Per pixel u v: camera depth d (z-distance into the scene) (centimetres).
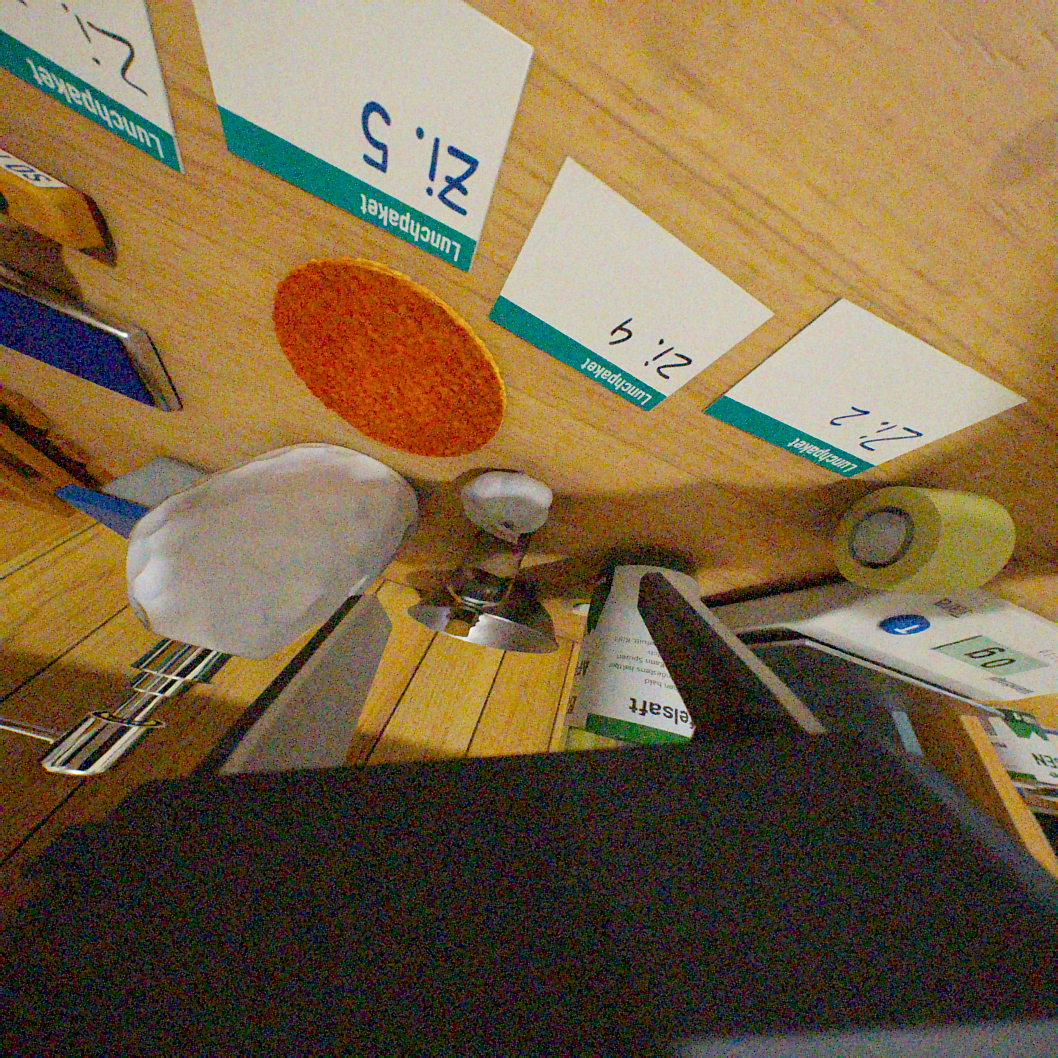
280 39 7.8
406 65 7.7
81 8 8.1
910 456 13.2
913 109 6.8
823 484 15.3
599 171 8.5
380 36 7.5
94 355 17.2
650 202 8.8
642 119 7.7
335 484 18.8
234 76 8.5
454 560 33.4
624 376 12.9
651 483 17.8
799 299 9.8
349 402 17.0
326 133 9.0
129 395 19.6
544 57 7.3
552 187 8.9
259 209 11.0
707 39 6.7
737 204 8.5
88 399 23.2
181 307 15.0
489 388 14.4
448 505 24.5
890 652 21.4
